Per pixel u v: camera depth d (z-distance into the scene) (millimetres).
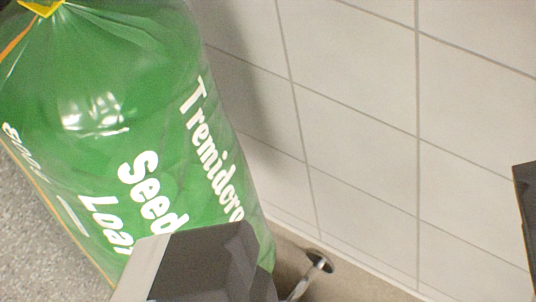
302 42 548
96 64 418
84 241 547
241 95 653
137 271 103
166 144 453
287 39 556
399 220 650
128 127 422
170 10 443
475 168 535
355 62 529
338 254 762
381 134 574
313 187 697
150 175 459
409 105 529
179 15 444
